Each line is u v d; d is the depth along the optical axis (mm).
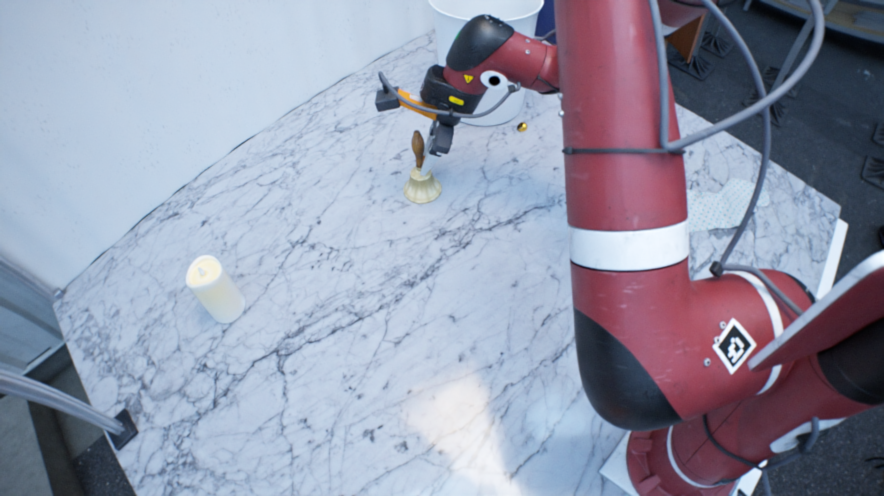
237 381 750
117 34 695
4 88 604
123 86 768
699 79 2689
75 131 730
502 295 841
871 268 198
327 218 958
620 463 645
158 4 726
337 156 1066
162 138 915
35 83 631
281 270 885
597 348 379
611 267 352
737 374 358
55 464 1298
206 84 936
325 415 718
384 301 841
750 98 2572
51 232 783
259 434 695
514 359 769
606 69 319
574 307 403
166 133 916
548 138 1083
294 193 1003
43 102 655
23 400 1391
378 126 1124
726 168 1023
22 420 1346
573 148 359
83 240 864
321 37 1111
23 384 476
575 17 329
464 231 928
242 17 901
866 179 2150
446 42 951
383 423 710
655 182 328
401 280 866
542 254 891
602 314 367
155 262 904
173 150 956
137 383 739
